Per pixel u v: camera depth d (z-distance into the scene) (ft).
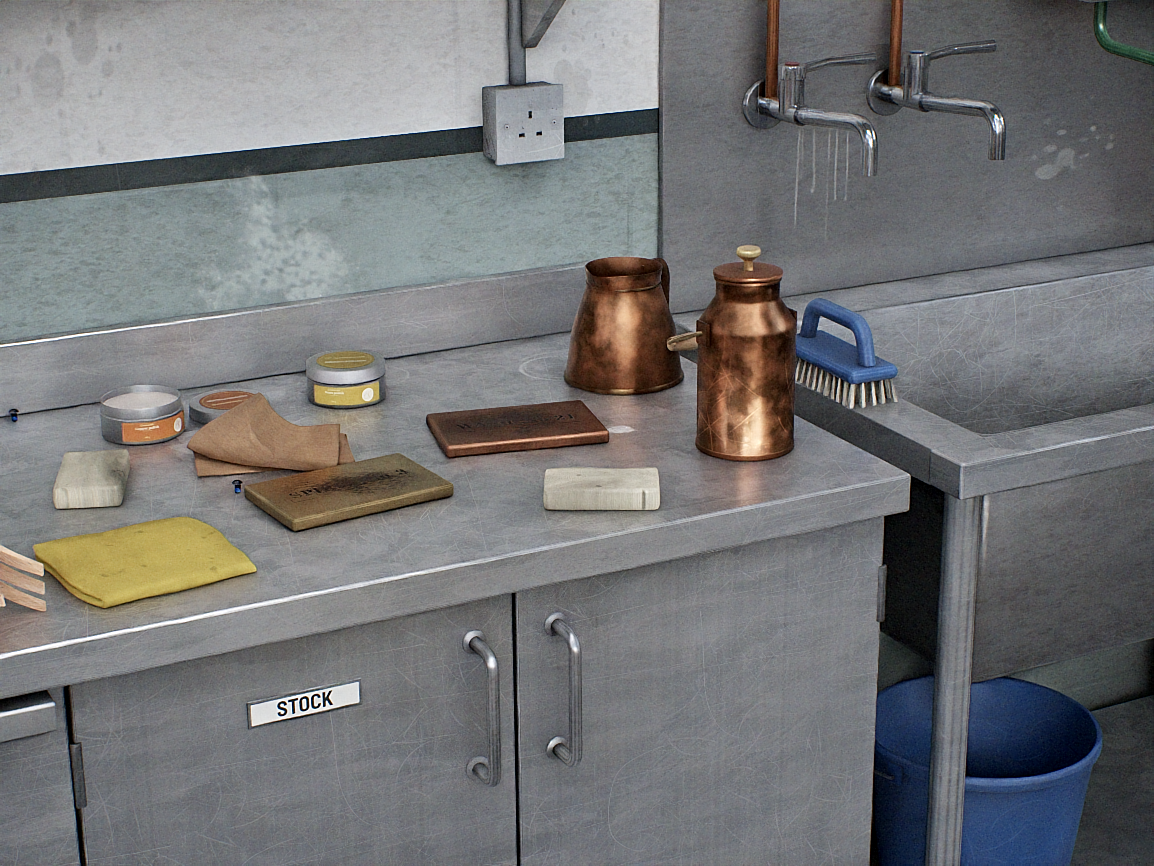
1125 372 9.319
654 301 7.549
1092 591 7.506
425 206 7.955
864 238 8.865
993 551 7.233
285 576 5.998
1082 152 9.267
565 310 8.274
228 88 7.472
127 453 6.806
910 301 8.695
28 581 5.725
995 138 8.057
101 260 7.444
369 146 7.781
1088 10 9.053
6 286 7.316
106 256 7.448
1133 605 7.622
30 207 7.274
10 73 7.111
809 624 6.847
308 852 6.226
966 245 9.123
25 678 5.568
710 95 8.320
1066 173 9.260
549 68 8.023
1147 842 9.049
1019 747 8.628
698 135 8.348
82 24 7.173
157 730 5.882
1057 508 7.311
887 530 7.648
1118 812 9.294
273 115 7.577
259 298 7.758
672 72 8.212
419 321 7.997
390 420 7.301
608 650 6.510
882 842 8.286
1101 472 7.357
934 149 8.895
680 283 8.512
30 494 6.642
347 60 7.644
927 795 7.935
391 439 7.112
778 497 6.562
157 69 7.336
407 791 6.323
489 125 7.901
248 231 7.662
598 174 8.254
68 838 5.854
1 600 5.646
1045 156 9.179
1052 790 7.881
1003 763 8.676
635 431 7.169
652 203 8.404
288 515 6.331
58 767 5.777
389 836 6.341
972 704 8.664
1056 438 7.065
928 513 7.398
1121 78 9.245
